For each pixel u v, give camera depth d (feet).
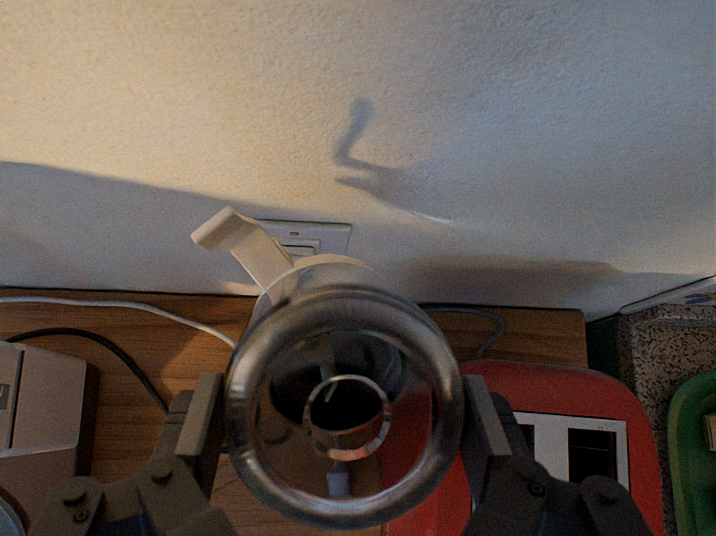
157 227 1.248
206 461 0.518
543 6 0.558
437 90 0.703
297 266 0.816
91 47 0.638
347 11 0.570
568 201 1.045
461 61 0.645
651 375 1.939
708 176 0.928
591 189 0.989
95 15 0.587
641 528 0.442
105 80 0.701
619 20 0.575
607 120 0.764
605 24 0.581
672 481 1.801
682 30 0.589
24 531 1.567
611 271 1.516
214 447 0.556
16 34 0.621
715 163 0.882
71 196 1.081
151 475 0.459
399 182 0.978
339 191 1.023
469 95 0.712
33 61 0.667
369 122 0.782
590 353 2.246
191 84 0.703
